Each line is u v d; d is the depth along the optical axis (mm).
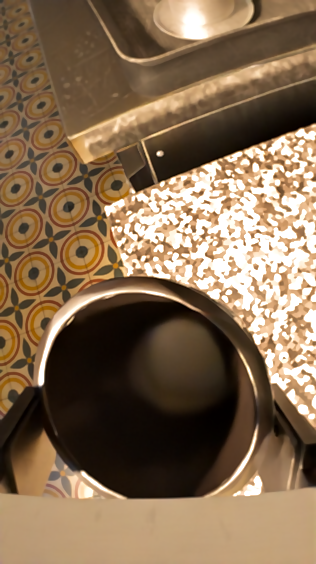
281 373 256
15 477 83
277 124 351
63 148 1411
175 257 296
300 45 263
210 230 297
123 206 318
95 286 100
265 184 299
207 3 250
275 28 273
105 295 100
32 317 1232
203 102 290
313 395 247
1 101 1584
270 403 86
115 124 282
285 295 271
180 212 306
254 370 87
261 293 275
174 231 303
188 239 298
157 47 286
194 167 380
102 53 300
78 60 304
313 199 287
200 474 106
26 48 1677
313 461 82
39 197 1366
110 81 287
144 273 298
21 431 91
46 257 1285
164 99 273
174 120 301
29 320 1231
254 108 317
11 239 1339
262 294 275
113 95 282
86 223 1290
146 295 110
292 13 249
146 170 360
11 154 1463
